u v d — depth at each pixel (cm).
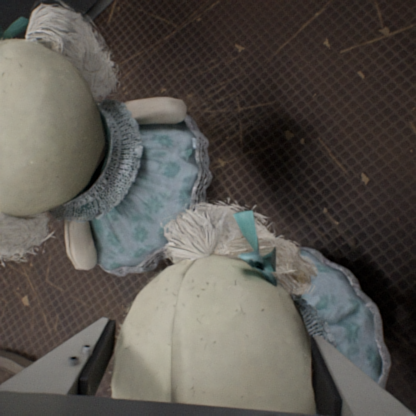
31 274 32.9
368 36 27.2
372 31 27.1
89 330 13.1
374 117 26.1
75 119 17.6
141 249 24.8
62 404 7.4
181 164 24.7
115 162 21.6
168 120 24.7
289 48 28.9
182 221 14.2
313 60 28.1
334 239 25.7
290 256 15.3
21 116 16.4
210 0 31.7
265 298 12.7
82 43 19.2
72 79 18.1
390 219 24.8
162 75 32.0
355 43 27.4
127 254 24.7
